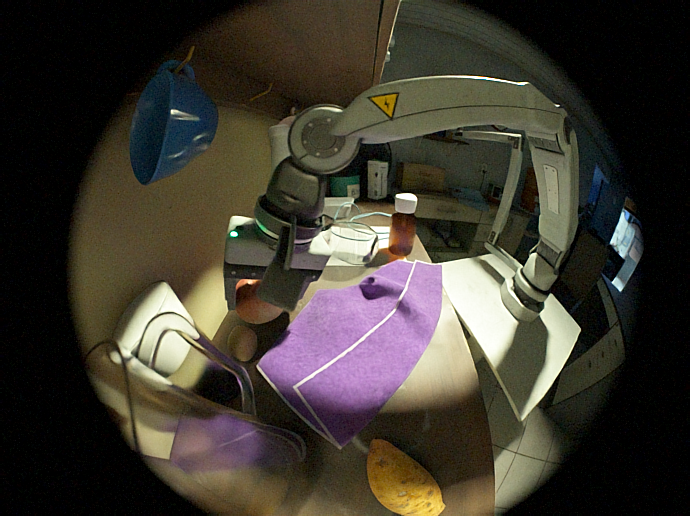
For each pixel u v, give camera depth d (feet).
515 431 1.172
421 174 3.261
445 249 4.012
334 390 0.516
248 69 0.288
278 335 0.732
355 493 0.195
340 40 0.231
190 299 0.546
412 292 0.905
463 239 4.094
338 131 0.274
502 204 1.313
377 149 3.026
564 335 0.725
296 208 0.383
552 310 1.008
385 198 2.698
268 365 0.571
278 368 0.576
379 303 0.875
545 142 0.285
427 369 0.580
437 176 3.249
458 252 3.946
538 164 0.444
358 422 0.406
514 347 0.857
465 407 0.411
